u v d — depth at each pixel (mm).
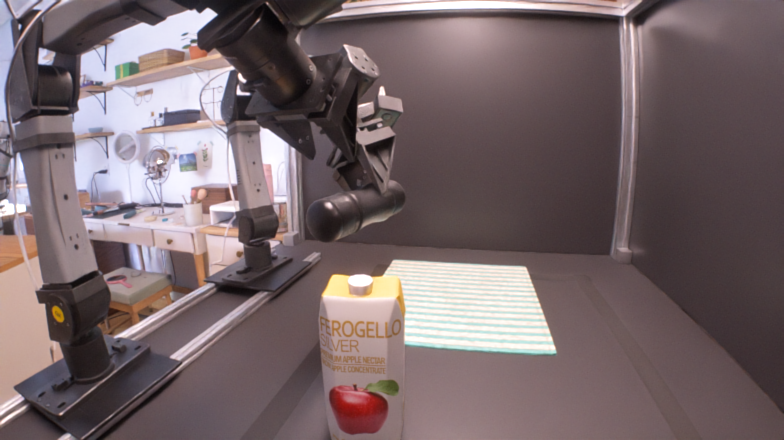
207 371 482
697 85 555
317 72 355
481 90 981
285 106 353
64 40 278
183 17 1794
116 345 444
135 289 1483
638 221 867
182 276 2157
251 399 430
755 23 348
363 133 531
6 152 1485
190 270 2125
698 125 567
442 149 1042
